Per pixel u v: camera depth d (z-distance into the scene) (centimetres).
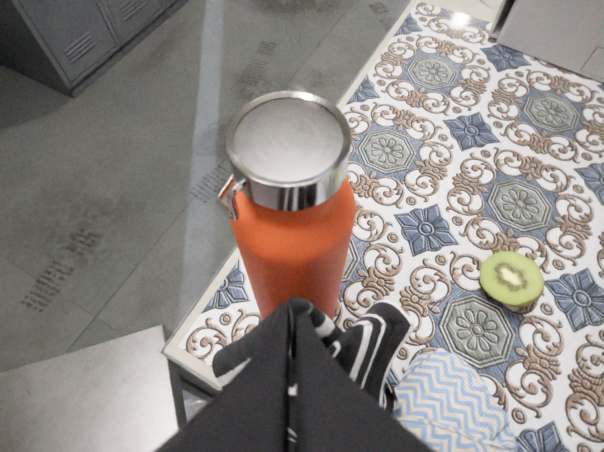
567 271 43.1
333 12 187.8
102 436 42.8
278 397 8.7
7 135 152.3
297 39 178.3
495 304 41.4
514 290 38.5
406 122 54.2
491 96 56.4
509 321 40.5
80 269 124.1
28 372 46.2
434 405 33.7
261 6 191.0
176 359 39.5
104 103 160.1
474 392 34.5
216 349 39.6
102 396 44.8
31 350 112.0
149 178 141.2
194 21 185.9
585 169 49.9
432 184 49.1
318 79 165.2
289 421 20.5
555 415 36.2
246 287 42.7
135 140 150.1
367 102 56.2
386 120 54.4
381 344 18.8
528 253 44.3
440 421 32.9
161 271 123.4
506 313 40.9
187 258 125.5
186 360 39.4
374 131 53.5
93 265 124.8
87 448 42.3
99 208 135.2
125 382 45.5
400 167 50.4
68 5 142.1
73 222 132.6
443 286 42.5
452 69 59.3
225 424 7.8
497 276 40.0
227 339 40.0
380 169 50.3
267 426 7.8
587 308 41.1
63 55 148.4
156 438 42.6
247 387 9.0
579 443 35.1
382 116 54.8
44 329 114.9
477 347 39.3
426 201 47.8
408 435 7.5
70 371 46.2
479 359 38.7
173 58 173.1
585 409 36.4
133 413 43.9
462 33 63.5
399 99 56.4
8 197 138.0
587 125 53.5
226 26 183.7
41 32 137.8
